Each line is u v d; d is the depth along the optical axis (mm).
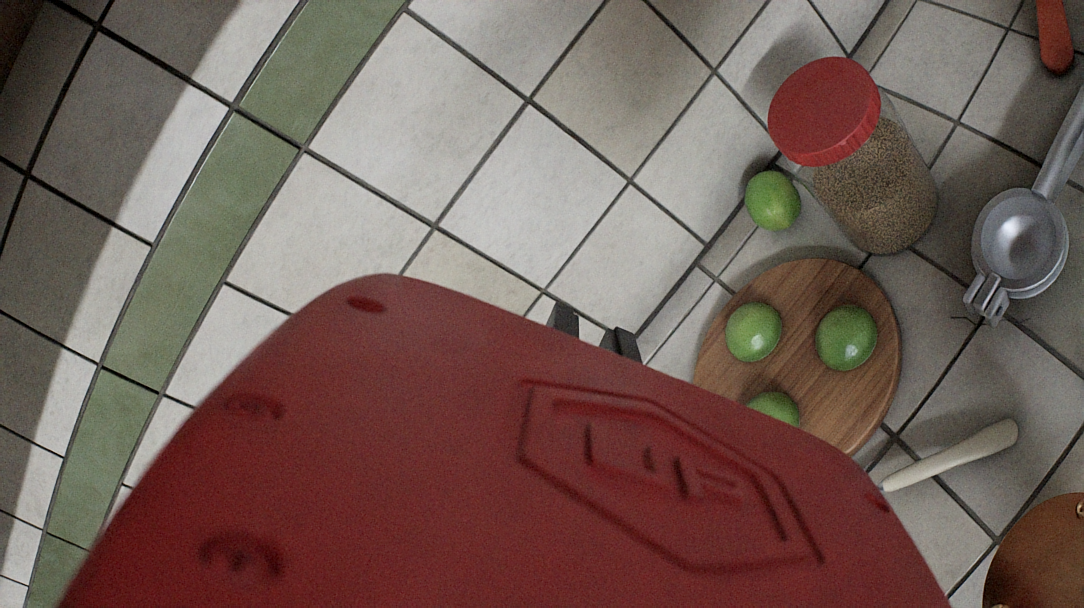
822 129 373
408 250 484
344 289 95
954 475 338
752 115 539
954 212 410
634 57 473
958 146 424
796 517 75
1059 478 278
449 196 476
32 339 402
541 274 535
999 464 316
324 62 400
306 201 440
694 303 570
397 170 453
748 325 476
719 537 64
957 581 303
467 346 89
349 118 424
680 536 62
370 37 403
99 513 489
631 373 104
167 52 359
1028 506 288
